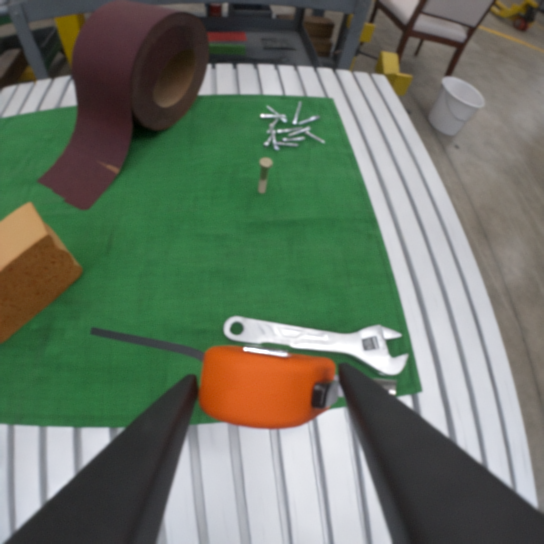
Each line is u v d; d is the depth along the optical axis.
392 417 0.107
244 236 0.407
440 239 0.445
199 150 0.463
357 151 0.501
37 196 0.401
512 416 0.342
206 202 0.423
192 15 0.372
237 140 0.479
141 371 0.324
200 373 0.331
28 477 0.259
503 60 2.558
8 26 1.963
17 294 0.288
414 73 2.037
